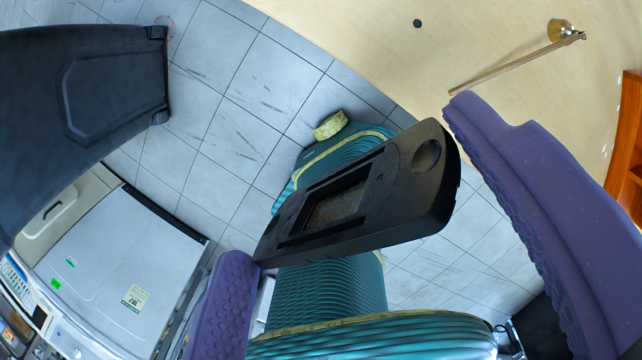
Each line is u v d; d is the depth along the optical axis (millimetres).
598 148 231
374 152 98
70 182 546
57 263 648
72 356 633
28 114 341
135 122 854
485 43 198
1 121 245
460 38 198
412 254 1446
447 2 185
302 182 874
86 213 960
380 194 74
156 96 970
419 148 76
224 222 1392
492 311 1789
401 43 205
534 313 1629
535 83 208
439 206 55
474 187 1238
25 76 304
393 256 1454
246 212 1351
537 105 218
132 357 632
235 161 1222
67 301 580
